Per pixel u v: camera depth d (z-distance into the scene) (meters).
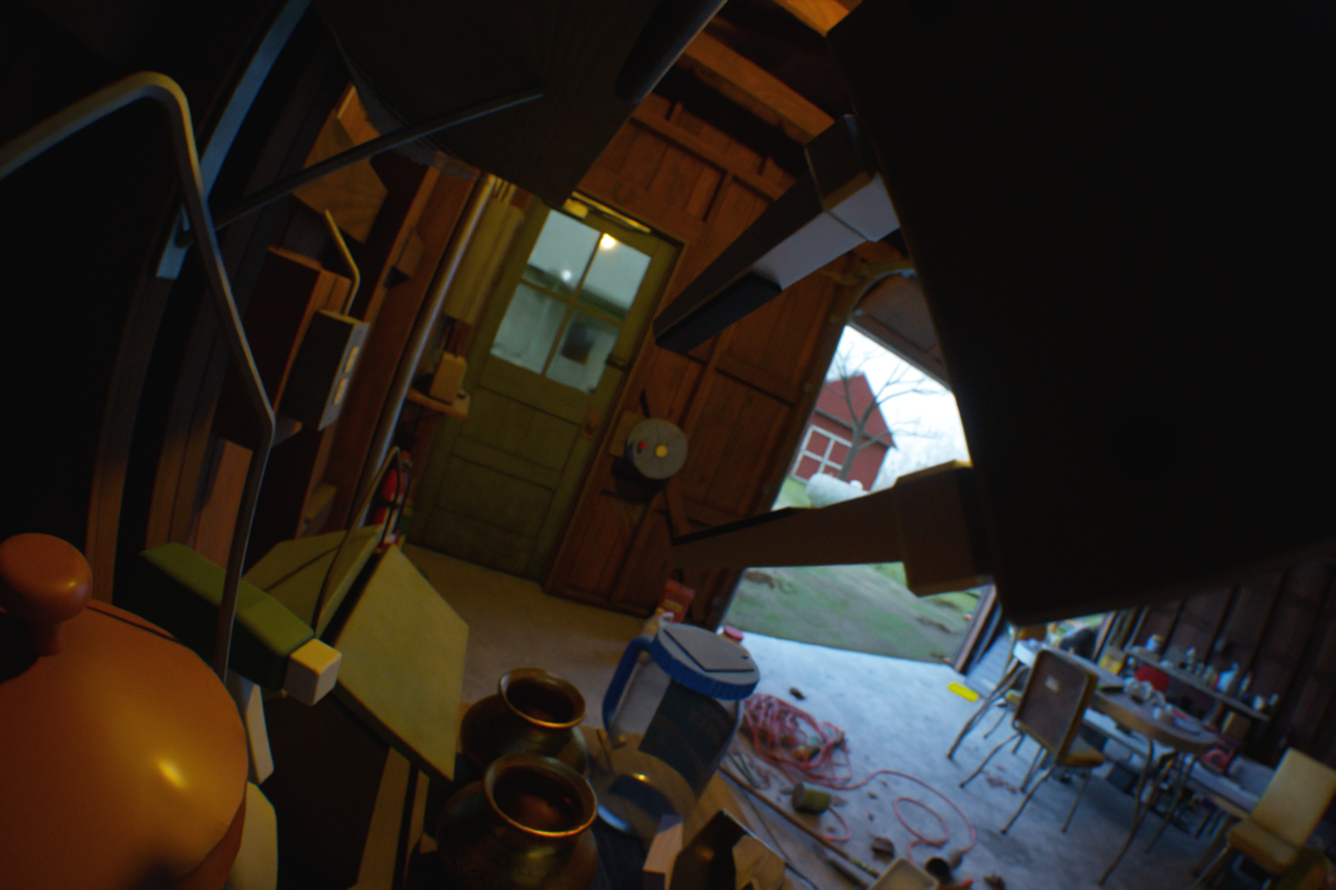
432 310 1.047
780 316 3.195
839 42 0.071
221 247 0.263
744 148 2.954
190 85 0.181
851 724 2.641
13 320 0.160
